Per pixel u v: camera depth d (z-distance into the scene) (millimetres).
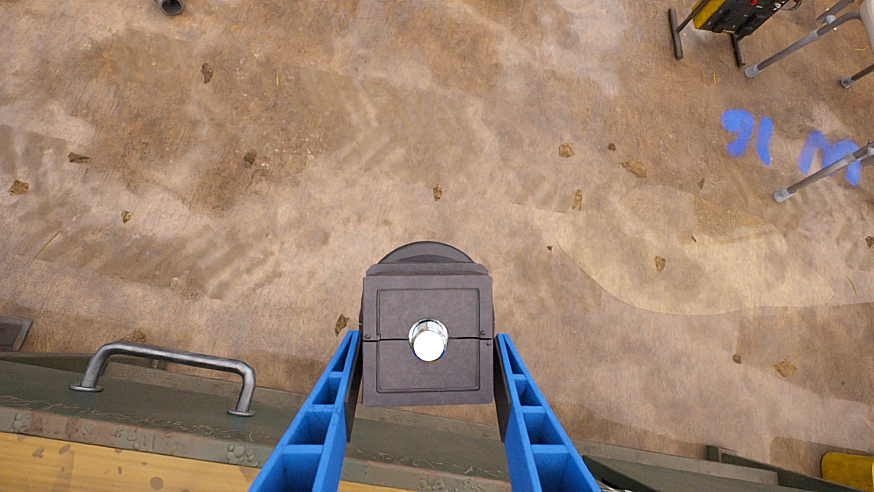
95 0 1228
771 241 1388
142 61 1200
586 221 1296
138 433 227
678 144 1434
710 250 1341
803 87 1604
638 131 1421
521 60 1421
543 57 1439
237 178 1156
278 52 1280
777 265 1367
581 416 1136
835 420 1255
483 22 1437
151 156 1134
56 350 979
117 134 1135
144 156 1131
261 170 1173
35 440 217
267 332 1064
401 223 1198
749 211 1408
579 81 1437
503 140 1326
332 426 107
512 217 1260
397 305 121
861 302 1383
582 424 1131
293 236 1139
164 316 1035
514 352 138
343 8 1360
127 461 221
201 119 1184
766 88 1571
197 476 224
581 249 1268
